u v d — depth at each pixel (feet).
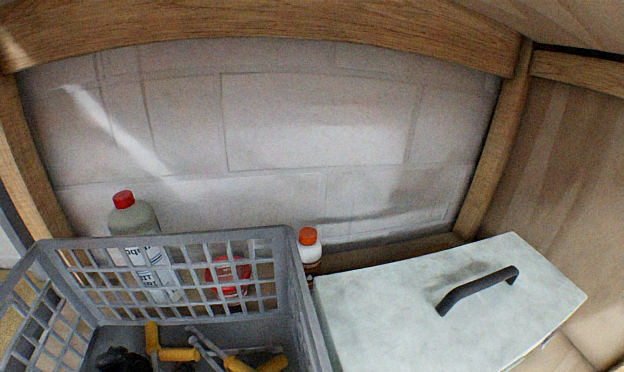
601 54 0.864
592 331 0.934
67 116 0.987
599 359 0.833
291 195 1.673
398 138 1.655
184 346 1.086
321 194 1.736
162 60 1.039
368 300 0.921
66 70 0.870
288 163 1.541
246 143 1.403
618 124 0.825
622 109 0.785
